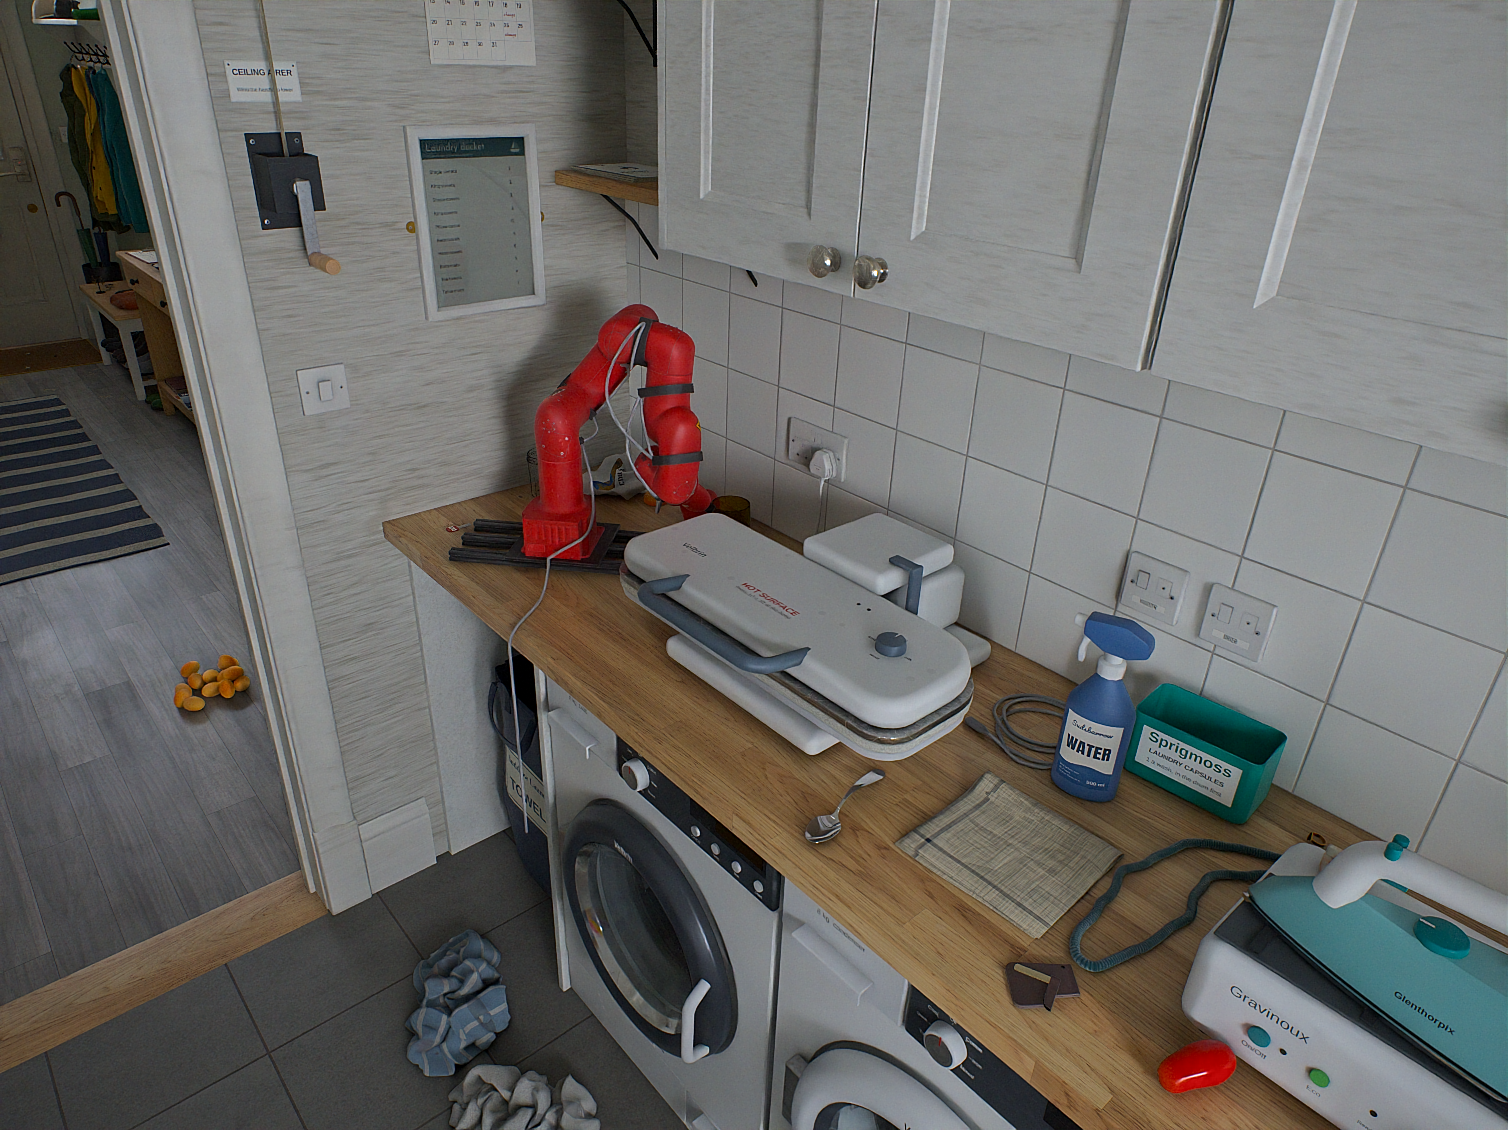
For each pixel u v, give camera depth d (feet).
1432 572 3.719
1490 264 2.527
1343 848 4.092
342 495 6.309
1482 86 2.439
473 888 7.664
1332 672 4.105
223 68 5.048
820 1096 4.318
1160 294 3.210
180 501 13.767
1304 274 2.859
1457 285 2.592
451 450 6.700
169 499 13.813
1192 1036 3.276
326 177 5.556
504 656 7.571
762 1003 4.798
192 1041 6.428
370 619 6.769
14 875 7.630
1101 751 4.165
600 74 6.405
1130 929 3.672
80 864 7.752
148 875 7.674
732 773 4.389
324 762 6.885
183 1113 5.999
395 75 5.596
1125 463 4.549
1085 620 4.059
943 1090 3.880
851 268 4.119
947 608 5.172
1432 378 2.668
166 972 6.872
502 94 6.035
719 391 6.669
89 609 11.142
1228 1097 3.086
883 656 4.281
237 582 6.295
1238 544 4.254
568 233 6.676
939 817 4.153
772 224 4.399
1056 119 3.293
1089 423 4.631
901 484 5.647
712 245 4.745
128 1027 6.503
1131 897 3.813
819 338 5.813
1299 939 3.047
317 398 5.949
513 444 7.003
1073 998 3.394
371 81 5.526
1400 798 4.041
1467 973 2.699
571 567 6.009
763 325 6.150
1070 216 3.353
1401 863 2.789
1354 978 2.901
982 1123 3.751
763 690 4.709
